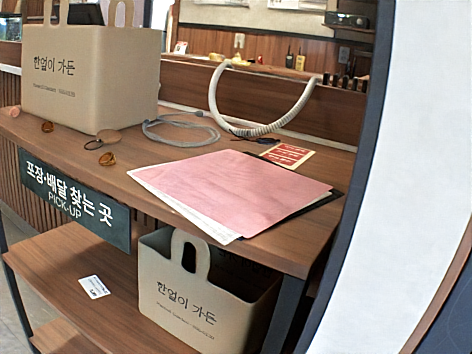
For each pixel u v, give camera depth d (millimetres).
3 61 1563
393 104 186
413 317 187
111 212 464
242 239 357
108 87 651
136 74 713
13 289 839
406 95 181
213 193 453
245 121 861
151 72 753
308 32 2663
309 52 2686
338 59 2565
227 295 532
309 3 2603
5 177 1752
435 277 177
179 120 791
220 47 3125
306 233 377
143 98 750
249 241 357
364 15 2392
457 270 169
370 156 200
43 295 693
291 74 2416
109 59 638
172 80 979
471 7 148
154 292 655
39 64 700
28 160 581
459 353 162
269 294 556
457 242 168
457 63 160
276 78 809
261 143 692
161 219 418
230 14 3017
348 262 214
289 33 2744
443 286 175
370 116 197
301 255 334
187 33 3297
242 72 856
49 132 638
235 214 403
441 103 169
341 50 2506
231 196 449
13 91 1535
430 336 178
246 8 2924
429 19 165
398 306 194
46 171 548
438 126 172
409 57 177
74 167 504
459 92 161
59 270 797
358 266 210
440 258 175
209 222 384
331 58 2595
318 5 2566
